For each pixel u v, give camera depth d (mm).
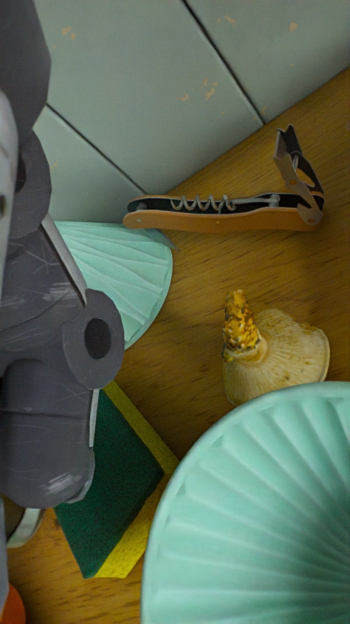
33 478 95
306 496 153
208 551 147
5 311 92
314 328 222
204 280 293
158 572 140
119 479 227
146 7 246
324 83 292
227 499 150
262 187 292
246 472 149
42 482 95
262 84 288
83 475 102
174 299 304
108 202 360
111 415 250
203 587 143
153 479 213
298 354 208
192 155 329
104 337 109
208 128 312
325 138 274
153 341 301
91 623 243
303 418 135
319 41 269
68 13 245
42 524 299
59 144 312
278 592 151
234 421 142
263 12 253
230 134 317
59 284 95
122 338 117
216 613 141
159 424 268
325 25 262
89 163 327
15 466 95
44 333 96
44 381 99
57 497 98
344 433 130
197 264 303
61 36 254
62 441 97
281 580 154
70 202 357
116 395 278
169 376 279
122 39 258
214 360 261
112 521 220
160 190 354
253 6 250
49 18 246
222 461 148
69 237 292
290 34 264
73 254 290
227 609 143
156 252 318
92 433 107
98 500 232
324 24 261
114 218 375
